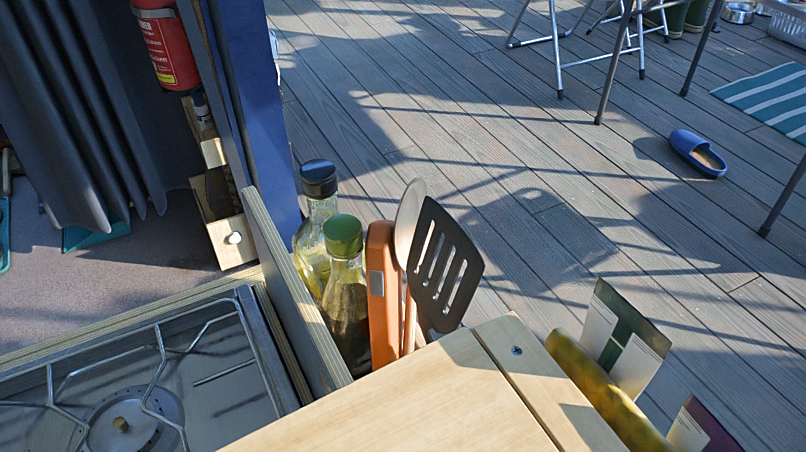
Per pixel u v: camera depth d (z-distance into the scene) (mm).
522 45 2835
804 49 2782
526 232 1851
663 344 285
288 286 405
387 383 312
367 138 2257
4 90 1397
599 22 2833
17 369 491
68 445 461
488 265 1745
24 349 519
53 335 1558
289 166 1563
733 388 1430
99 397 494
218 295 551
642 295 1654
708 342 1533
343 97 2484
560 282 1692
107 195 1671
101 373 512
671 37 2887
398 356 484
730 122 2324
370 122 2336
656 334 286
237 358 523
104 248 1805
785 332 1556
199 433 469
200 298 562
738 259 1763
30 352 516
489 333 336
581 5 3216
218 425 474
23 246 1813
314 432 291
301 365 503
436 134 2270
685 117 2354
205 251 1793
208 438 466
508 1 3262
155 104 1594
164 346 533
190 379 507
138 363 519
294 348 511
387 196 1988
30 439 466
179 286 1687
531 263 1750
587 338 337
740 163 2120
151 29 1261
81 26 1314
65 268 1742
